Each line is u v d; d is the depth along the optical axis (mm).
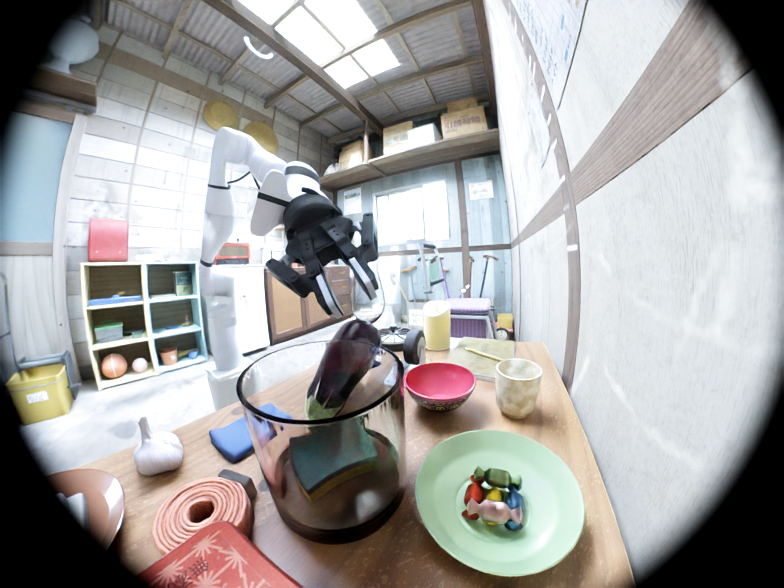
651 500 70
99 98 758
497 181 2227
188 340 1477
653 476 80
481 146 2115
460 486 156
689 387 77
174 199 1427
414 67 1788
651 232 134
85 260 829
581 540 76
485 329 1138
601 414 195
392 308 2468
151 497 97
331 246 209
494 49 810
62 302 654
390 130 2438
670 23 51
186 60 1279
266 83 1858
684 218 93
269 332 1886
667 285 114
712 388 59
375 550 101
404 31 1380
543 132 436
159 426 631
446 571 81
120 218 1047
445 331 542
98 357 814
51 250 607
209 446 189
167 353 1168
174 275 1328
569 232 369
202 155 1618
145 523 71
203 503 102
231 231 533
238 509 107
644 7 62
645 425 111
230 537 58
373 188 3009
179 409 790
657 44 69
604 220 225
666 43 62
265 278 1886
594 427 203
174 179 1411
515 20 362
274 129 2353
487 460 177
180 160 1438
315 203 231
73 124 628
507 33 485
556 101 303
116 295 910
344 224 230
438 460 175
